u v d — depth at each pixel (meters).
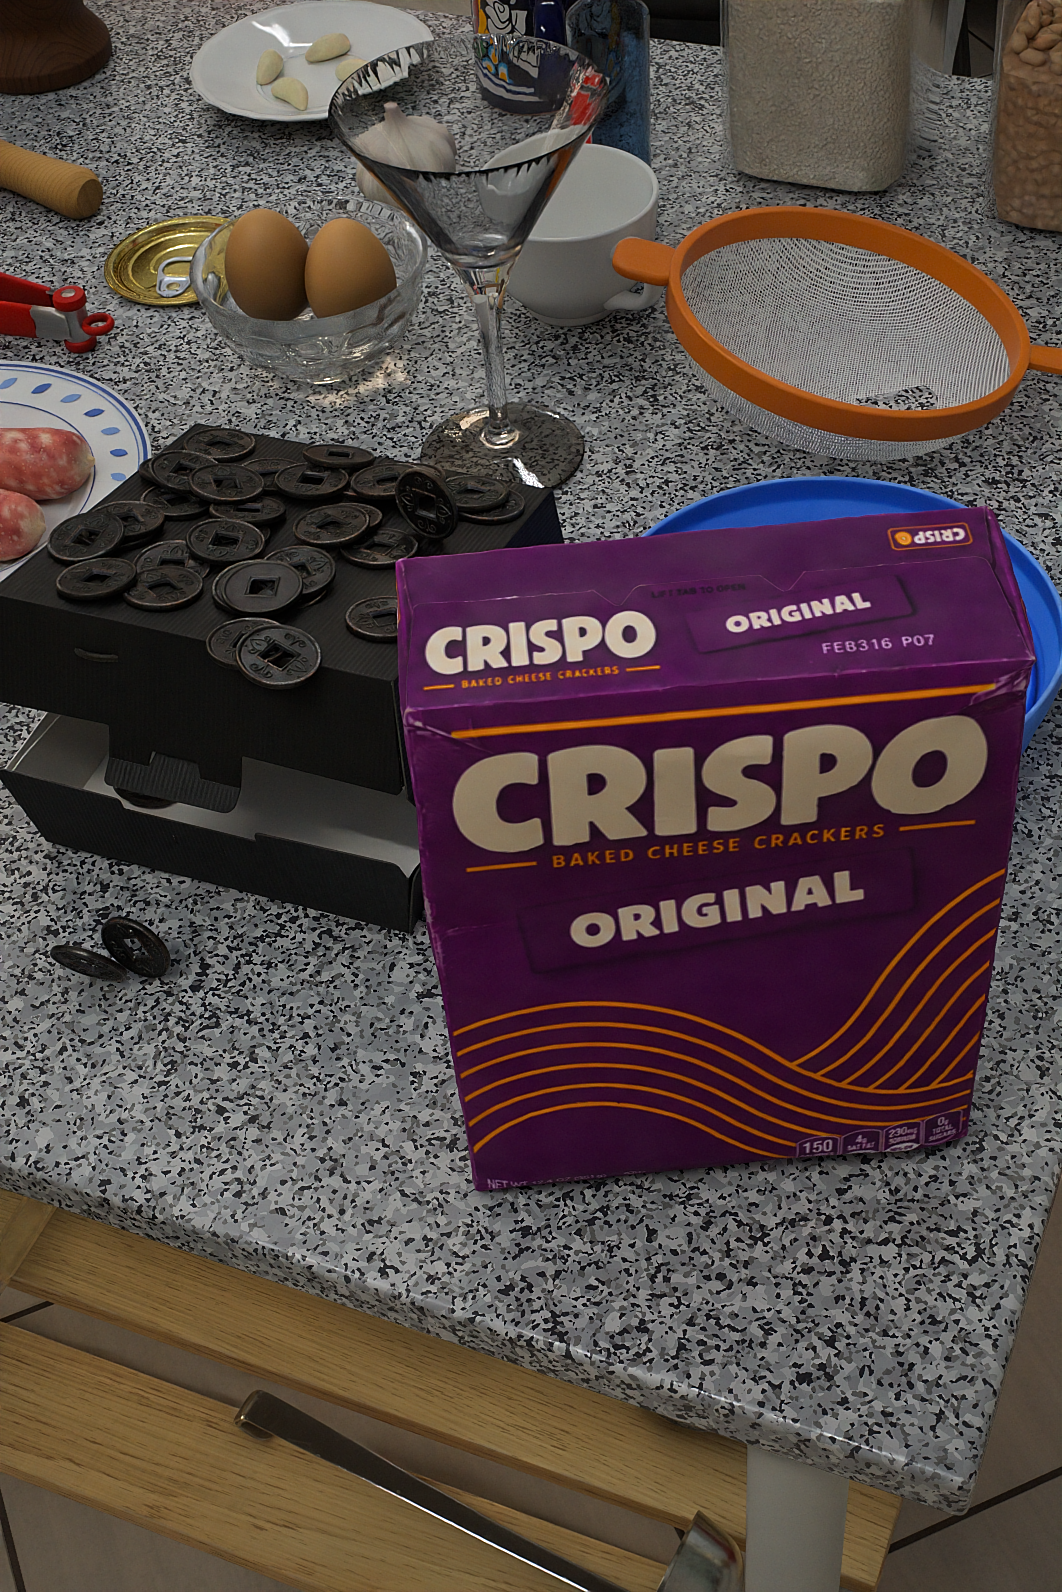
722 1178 0.663
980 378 0.935
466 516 0.761
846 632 0.523
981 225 1.038
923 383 0.950
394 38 1.193
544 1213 0.659
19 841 0.790
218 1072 0.707
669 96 1.152
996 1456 1.407
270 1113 0.694
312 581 0.712
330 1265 0.652
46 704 0.718
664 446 0.931
